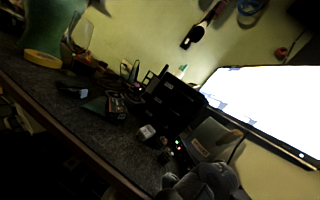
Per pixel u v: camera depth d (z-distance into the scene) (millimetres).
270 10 443
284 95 242
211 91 497
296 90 226
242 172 273
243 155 301
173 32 577
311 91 203
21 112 336
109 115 209
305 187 164
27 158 300
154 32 603
